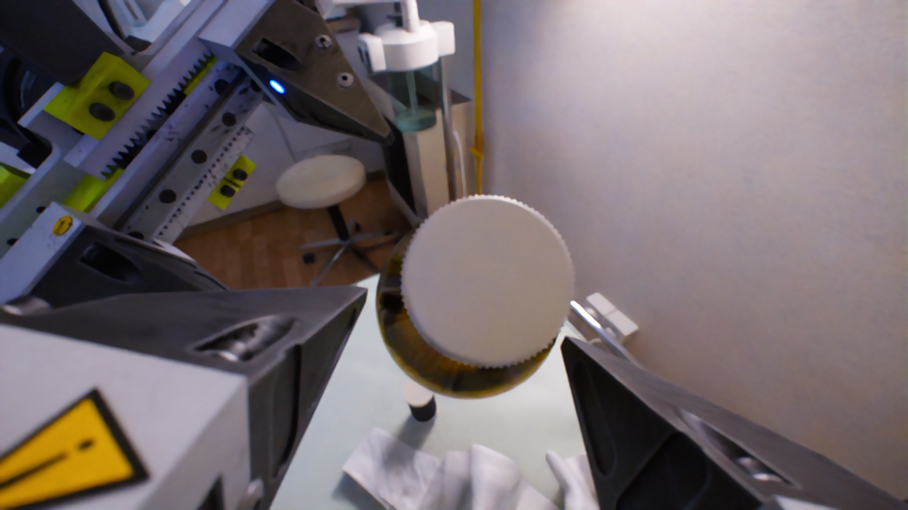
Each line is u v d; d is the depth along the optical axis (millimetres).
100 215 121
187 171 133
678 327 669
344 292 91
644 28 521
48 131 115
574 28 633
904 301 380
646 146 588
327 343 70
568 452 337
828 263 426
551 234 65
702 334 626
